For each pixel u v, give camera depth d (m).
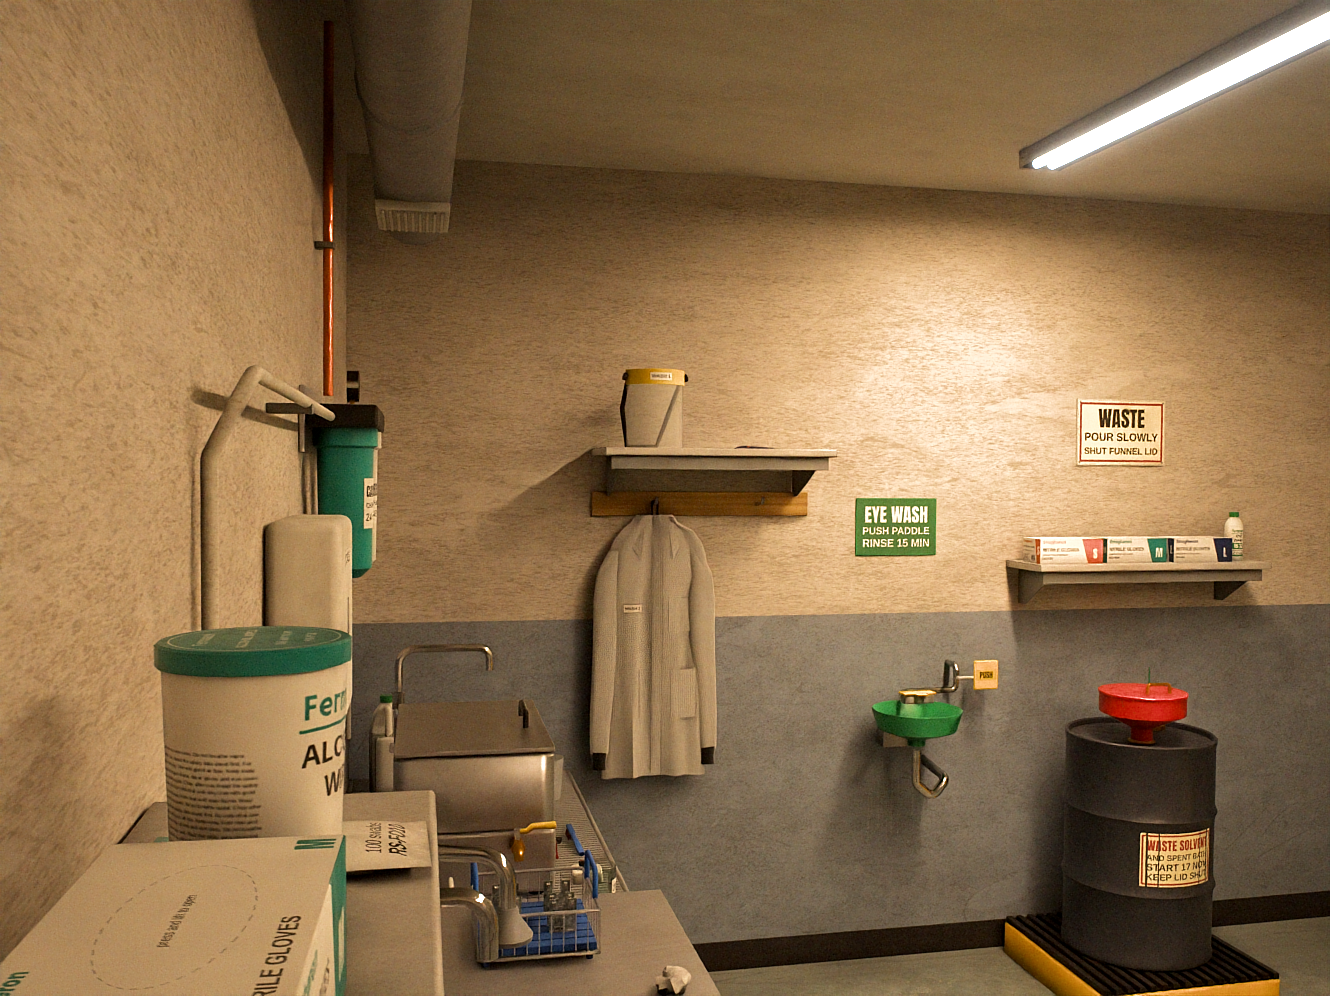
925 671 4.113
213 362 1.328
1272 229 4.350
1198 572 4.074
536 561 3.817
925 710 4.019
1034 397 4.168
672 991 1.773
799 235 3.968
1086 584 4.234
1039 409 4.173
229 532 1.440
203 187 1.263
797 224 3.965
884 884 4.106
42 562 0.727
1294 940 4.258
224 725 0.663
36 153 0.713
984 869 4.185
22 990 0.451
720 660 3.956
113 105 0.892
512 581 3.803
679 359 3.895
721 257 3.914
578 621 3.852
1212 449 4.325
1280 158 3.628
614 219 3.835
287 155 2.050
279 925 0.520
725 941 3.990
